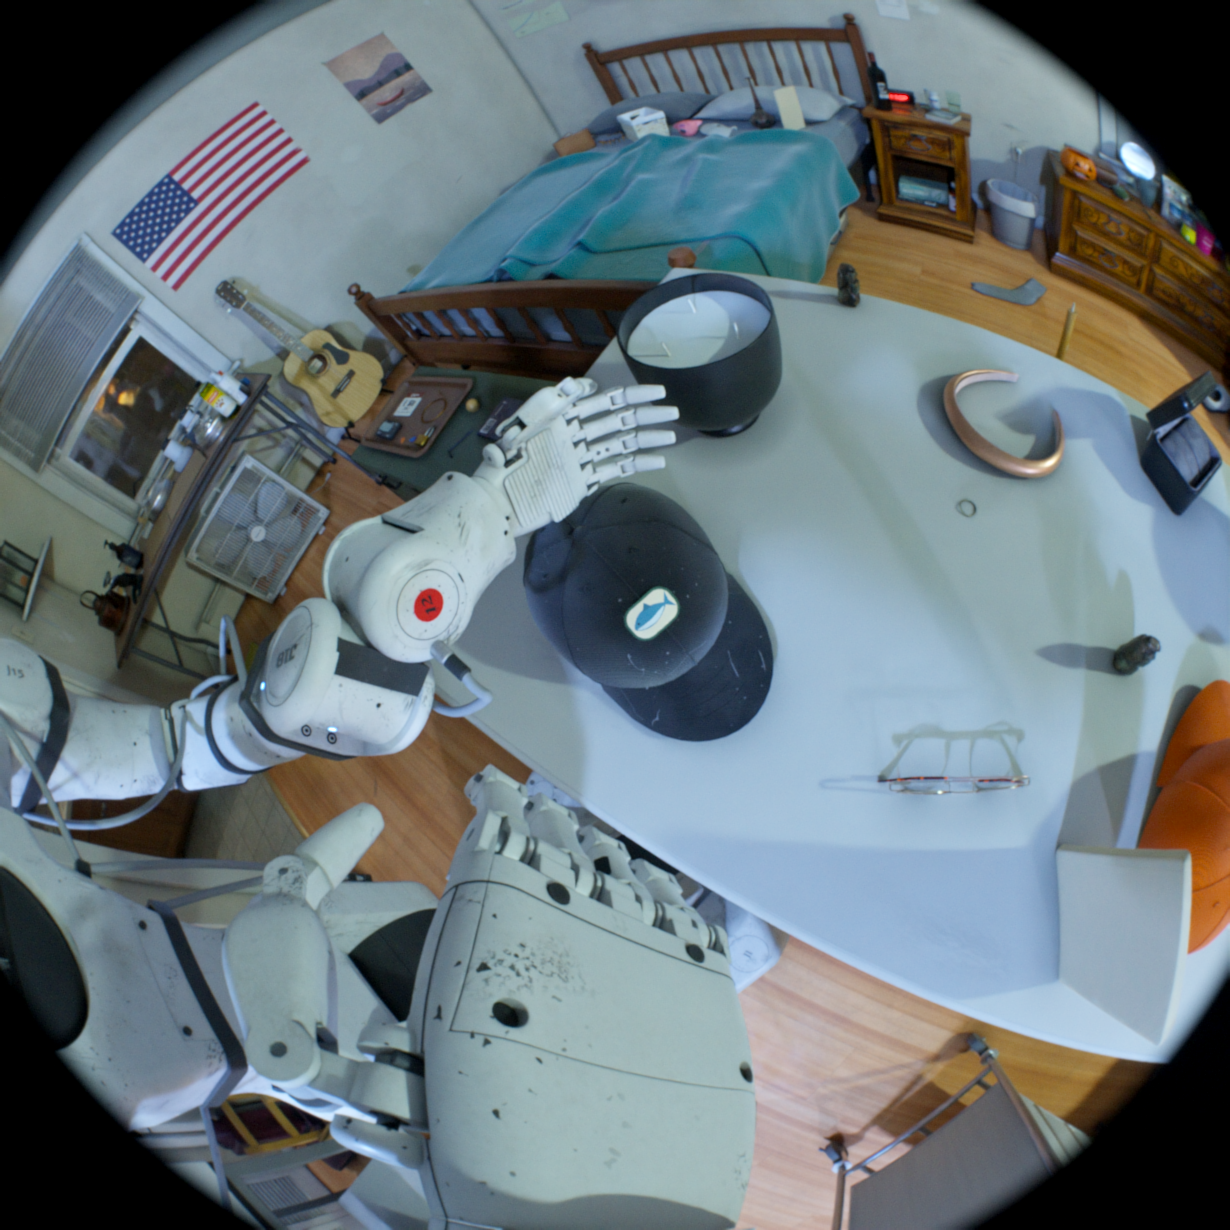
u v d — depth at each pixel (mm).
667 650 415
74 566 1333
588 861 130
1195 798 187
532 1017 65
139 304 1134
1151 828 235
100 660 1228
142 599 1266
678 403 477
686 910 136
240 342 1676
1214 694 228
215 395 1266
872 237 1578
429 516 303
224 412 1331
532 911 89
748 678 438
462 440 1366
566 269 1206
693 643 423
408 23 1078
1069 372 419
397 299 1478
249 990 59
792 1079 791
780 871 393
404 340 1812
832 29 877
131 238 908
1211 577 272
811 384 551
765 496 523
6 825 97
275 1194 605
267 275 1604
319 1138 845
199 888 828
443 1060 54
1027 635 373
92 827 210
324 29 797
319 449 2170
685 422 509
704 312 482
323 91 1133
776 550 498
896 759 390
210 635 2070
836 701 428
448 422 1428
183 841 1856
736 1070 74
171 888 748
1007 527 410
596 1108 53
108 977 104
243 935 71
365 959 358
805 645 456
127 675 1333
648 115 1494
